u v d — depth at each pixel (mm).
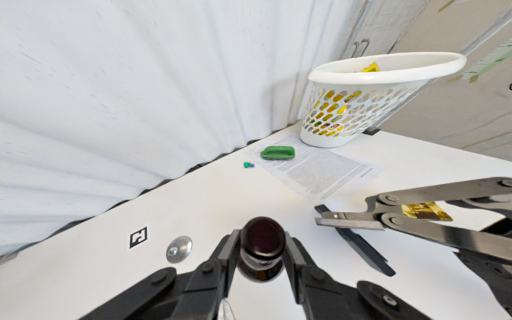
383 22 454
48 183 224
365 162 344
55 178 231
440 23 518
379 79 180
